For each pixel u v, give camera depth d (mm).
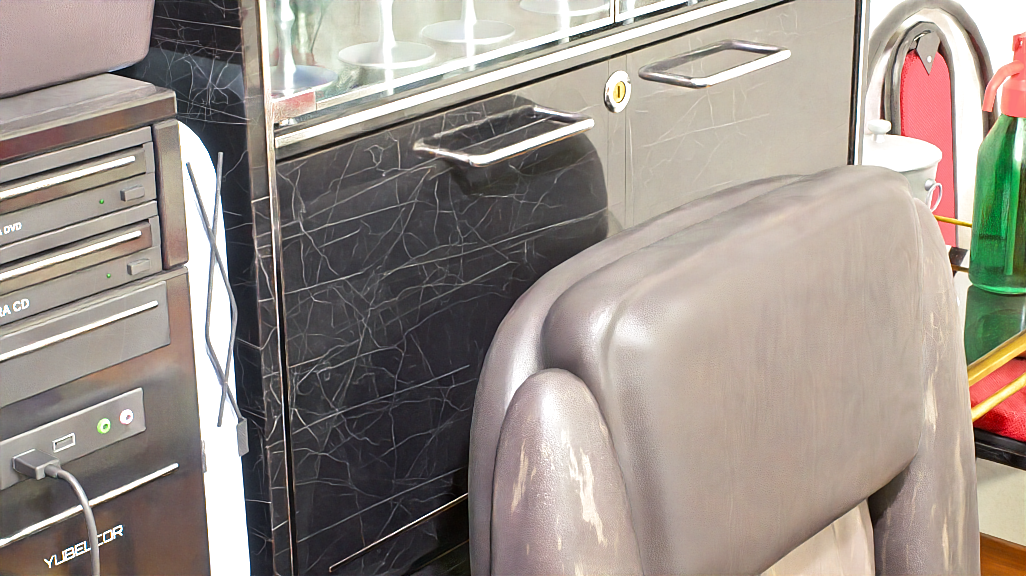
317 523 1334
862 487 1422
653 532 1249
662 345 1220
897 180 1463
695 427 1248
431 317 1382
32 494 1065
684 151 1590
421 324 1375
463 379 1426
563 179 1470
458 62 1350
